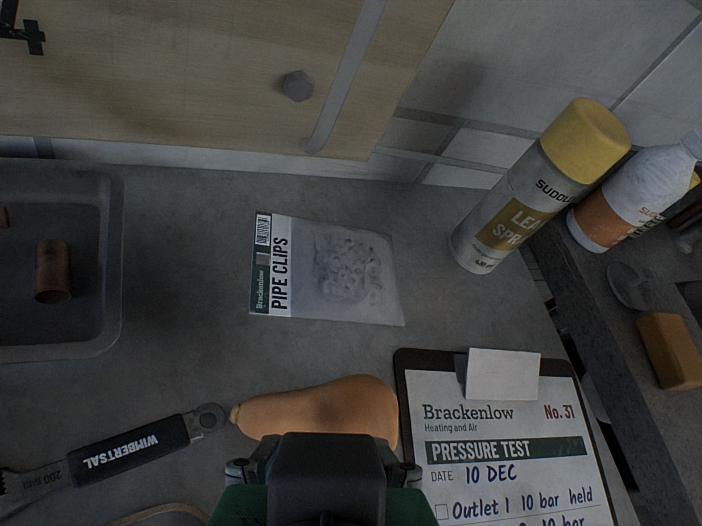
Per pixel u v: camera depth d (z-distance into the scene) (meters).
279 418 0.286
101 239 0.335
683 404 0.506
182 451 0.284
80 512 0.243
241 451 0.298
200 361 0.320
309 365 0.352
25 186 0.322
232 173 0.428
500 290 0.485
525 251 0.683
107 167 0.337
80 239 0.329
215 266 0.367
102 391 0.284
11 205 0.320
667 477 0.454
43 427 0.258
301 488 0.106
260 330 0.352
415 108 0.419
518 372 0.410
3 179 0.310
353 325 0.388
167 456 0.279
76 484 0.241
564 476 0.381
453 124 0.454
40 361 0.250
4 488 0.225
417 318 0.420
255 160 0.428
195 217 0.385
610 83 0.451
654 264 0.655
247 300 0.362
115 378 0.291
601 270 0.586
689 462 0.458
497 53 0.381
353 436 0.137
